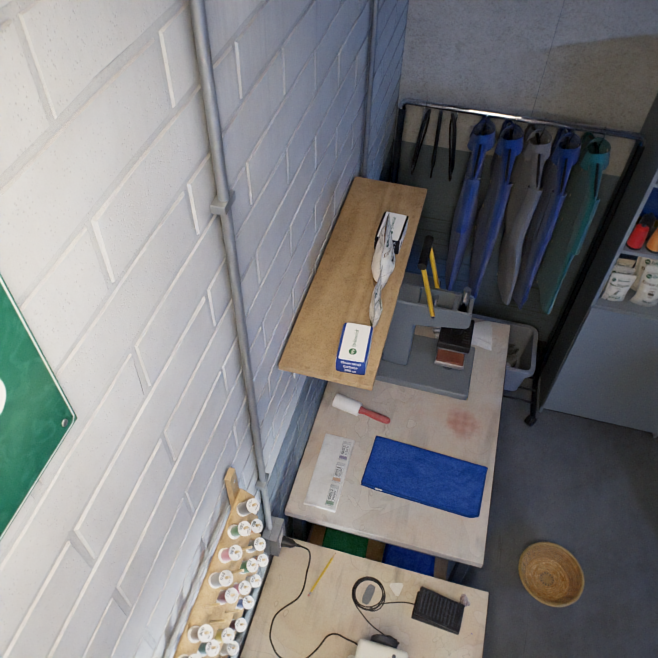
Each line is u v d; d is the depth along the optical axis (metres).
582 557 2.886
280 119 1.170
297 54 1.186
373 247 1.838
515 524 2.984
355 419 2.345
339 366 1.529
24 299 0.564
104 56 0.600
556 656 2.617
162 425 0.929
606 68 2.412
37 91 0.523
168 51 0.714
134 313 0.769
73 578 0.760
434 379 2.413
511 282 2.658
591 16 2.293
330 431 2.311
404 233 1.834
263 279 1.297
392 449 2.257
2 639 0.640
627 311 2.716
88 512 0.761
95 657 0.874
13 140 0.503
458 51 2.514
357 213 1.937
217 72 0.854
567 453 3.233
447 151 2.857
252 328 1.286
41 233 0.562
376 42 1.966
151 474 0.927
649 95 2.443
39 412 0.612
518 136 2.431
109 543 0.838
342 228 1.891
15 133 0.504
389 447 2.262
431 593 1.959
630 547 2.919
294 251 1.503
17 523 0.624
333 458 2.226
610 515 3.019
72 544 0.746
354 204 1.965
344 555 2.096
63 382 0.649
